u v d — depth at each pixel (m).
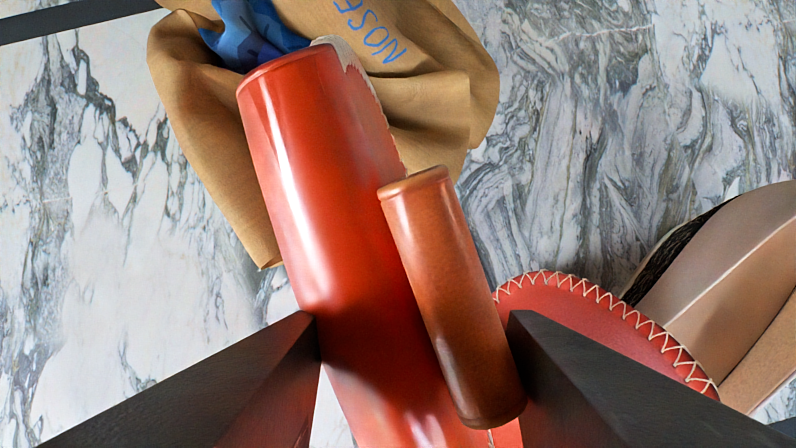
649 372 0.077
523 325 0.105
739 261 0.211
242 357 0.085
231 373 0.078
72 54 0.317
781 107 0.319
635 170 0.311
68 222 0.301
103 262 0.298
